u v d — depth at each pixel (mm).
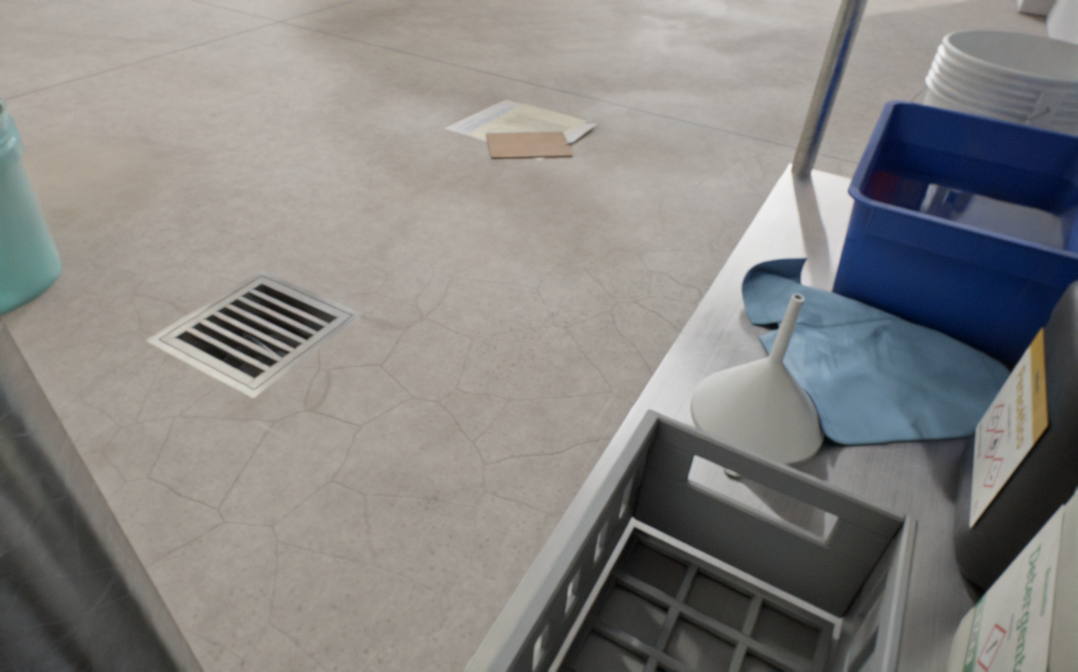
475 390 1024
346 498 860
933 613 555
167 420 948
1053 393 499
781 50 2484
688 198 1543
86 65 2030
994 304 774
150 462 890
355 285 1221
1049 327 562
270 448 918
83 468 123
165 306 1147
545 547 587
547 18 2680
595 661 512
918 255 784
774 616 547
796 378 756
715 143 1794
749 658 519
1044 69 1334
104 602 128
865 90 2179
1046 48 1319
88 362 1032
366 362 1062
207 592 753
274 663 696
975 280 769
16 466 104
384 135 1737
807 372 769
